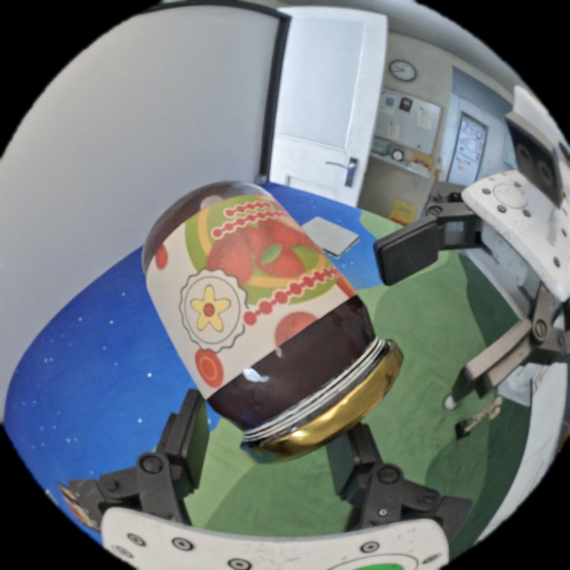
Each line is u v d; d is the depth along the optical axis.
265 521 0.264
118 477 0.054
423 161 1.860
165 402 0.391
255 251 0.092
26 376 0.304
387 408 0.430
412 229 0.124
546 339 0.063
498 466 0.286
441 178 4.211
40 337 0.401
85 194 0.445
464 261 0.868
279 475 0.329
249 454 0.087
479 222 0.147
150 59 0.344
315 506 0.291
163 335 0.493
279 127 1.758
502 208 0.098
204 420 0.103
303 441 0.074
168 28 0.266
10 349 0.277
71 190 0.397
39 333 0.408
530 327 0.066
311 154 1.214
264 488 0.310
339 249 0.780
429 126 1.660
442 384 0.470
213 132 0.745
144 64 0.344
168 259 0.094
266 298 0.085
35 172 0.250
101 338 0.455
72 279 0.499
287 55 1.380
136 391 0.393
